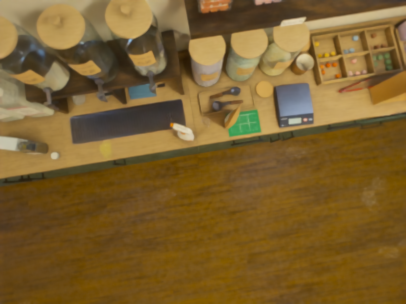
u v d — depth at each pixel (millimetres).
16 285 1937
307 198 1999
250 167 2021
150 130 1141
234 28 701
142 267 1949
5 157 1127
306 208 1991
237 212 1988
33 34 836
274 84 1159
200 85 1158
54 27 644
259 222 1981
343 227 1978
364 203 1995
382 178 2014
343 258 1956
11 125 1140
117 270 1947
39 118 1143
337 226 1978
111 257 1956
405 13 1114
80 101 1151
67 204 1994
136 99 1152
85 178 2013
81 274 1944
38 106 1075
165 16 857
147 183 2009
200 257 1956
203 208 1991
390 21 1139
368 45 1129
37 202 1995
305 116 1121
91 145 1132
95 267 1949
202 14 704
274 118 1144
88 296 1929
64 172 1604
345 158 2028
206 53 908
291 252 1960
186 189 2005
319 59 1123
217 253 1959
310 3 707
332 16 723
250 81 1160
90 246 1964
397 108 1148
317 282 1939
